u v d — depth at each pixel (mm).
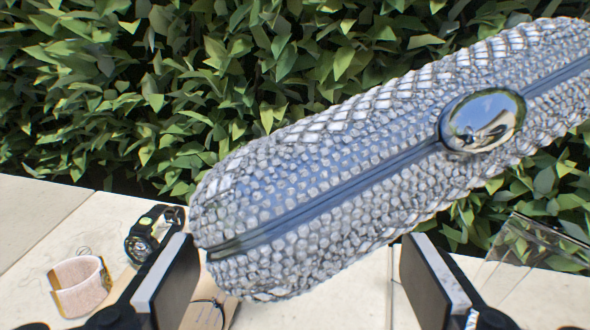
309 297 417
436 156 103
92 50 612
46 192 600
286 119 593
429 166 102
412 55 549
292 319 394
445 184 104
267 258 87
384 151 98
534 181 600
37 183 622
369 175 98
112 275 451
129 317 80
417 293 106
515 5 481
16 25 610
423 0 480
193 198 103
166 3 637
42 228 526
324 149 94
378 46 516
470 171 107
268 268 89
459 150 100
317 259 91
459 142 96
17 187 614
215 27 598
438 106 105
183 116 706
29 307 415
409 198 100
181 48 645
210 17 627
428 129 103
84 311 384
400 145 99
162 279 94
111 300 413
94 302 392
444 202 111
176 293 102
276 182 90
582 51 125
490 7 492
